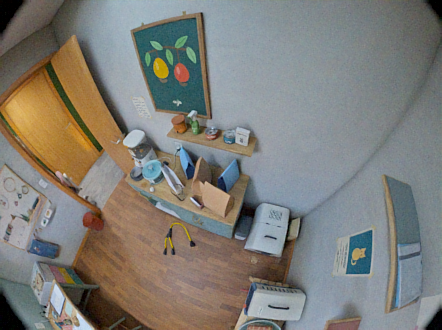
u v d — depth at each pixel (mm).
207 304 1182
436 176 172
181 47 566
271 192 1356
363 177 694
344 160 760
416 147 293
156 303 1138
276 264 1444
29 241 557
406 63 215
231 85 683
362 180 698
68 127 1645
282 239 1288
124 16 440
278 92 627
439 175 157
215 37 504
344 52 359
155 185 1212
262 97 679
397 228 232
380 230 425
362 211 618
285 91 610
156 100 900
